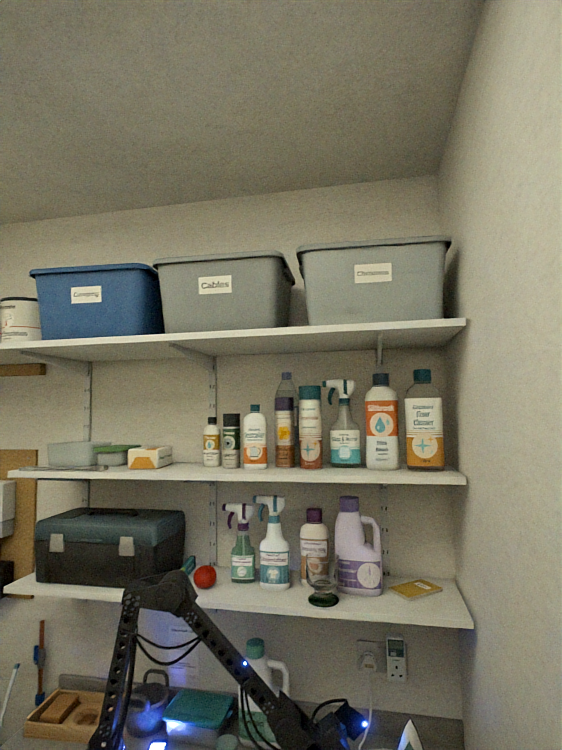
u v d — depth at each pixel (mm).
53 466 1316
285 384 1427
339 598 1152
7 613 1563
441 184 1318
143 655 1451
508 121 690
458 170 1071
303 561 1240
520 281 658
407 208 1393
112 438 1535
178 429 1489
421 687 1277
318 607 1101
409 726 919
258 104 1058
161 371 1518
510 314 710
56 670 1509
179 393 1498
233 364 1468
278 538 1226
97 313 1236
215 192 1478
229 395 1462
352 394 1382
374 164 1324
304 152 1257
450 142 1159
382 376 1210
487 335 854
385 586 1226
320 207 1451
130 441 1521
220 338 1119
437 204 1376
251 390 1449
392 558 1321
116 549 1244
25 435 1605
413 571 1306
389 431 1187
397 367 1361
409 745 897
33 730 1282
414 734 917
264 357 1449
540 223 575
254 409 1259
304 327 1069
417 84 1001
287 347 1293
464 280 1043
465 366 1063
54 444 1579
